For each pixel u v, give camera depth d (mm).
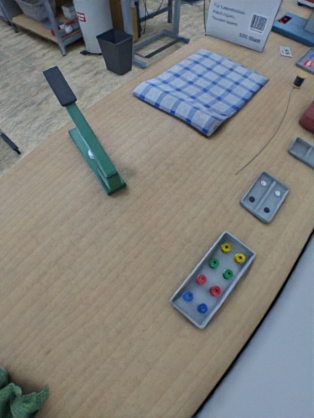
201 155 467
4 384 275
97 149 374
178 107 496
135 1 1824
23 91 1906
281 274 363
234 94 543
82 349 316
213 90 552
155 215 410
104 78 1942
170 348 318
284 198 412
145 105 533
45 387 289
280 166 457
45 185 439
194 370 304
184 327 331
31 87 1927
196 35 2312
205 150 473
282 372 212
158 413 279
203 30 2374
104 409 281
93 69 2014
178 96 518
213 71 590
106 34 1750
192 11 2627
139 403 285
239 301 346
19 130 1683
